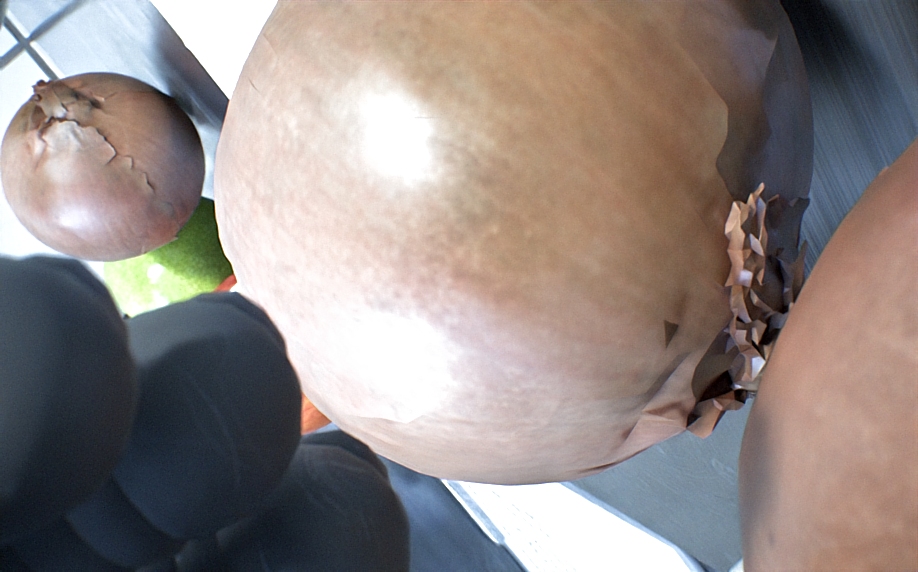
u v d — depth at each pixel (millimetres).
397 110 112
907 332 72
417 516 816
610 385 118
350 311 117
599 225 110
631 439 129
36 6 542
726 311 119
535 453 126
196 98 434
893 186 82
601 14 112
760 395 88
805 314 83
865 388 74
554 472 133
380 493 81
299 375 131
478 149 109
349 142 114
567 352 114
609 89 110
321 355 123
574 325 113
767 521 82
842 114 155
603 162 110
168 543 68
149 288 510
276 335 75
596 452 129
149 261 511
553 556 687
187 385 64
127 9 412
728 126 115
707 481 312
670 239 113
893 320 73
